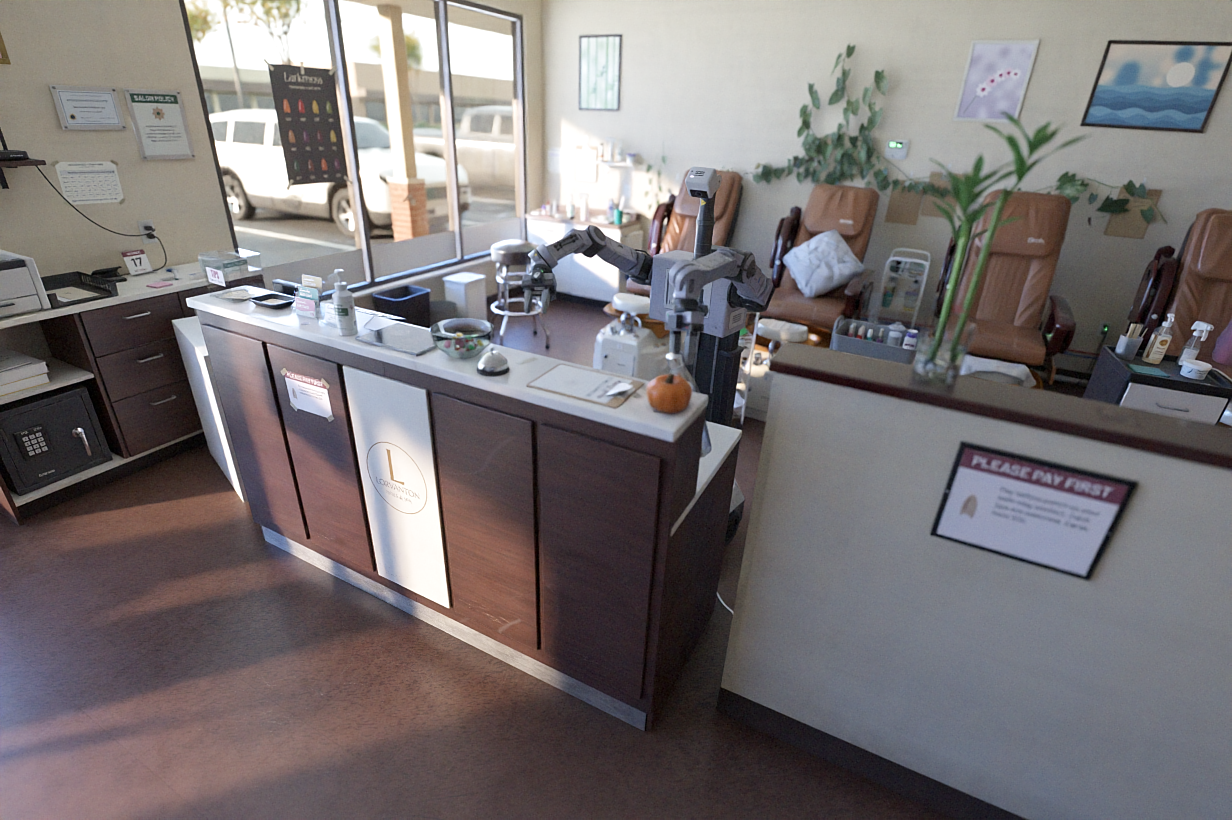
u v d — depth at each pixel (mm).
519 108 5419
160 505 2657
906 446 1279
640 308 3892
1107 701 1278
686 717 1820
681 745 1737
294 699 1816
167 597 2165
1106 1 3623
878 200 4227
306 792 1568
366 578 2200
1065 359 4427
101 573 2258
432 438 1695
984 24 3935
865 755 1641
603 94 5302
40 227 2619
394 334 1728
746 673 1738
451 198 4965
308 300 1846
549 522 1587
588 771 1655
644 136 5281
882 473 1326
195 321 2769
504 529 1685
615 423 1345
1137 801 1329
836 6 4278
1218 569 1092
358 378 1739
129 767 1601
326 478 2023
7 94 2421
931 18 4053
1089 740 1329
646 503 1408
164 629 2032
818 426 1355
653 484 1377
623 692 1726
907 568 1382
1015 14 3844
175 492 2751
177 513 2611
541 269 1761
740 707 1796
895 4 4116
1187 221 3824
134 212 2927
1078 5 3688
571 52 5303
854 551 1430
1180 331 3371
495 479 1624
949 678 1437
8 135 2454
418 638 2051
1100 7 3645
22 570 2250
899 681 1506
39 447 2508
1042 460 1159
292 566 2344
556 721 1790
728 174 4564
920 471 1285
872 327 3138
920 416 1243
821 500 1420
